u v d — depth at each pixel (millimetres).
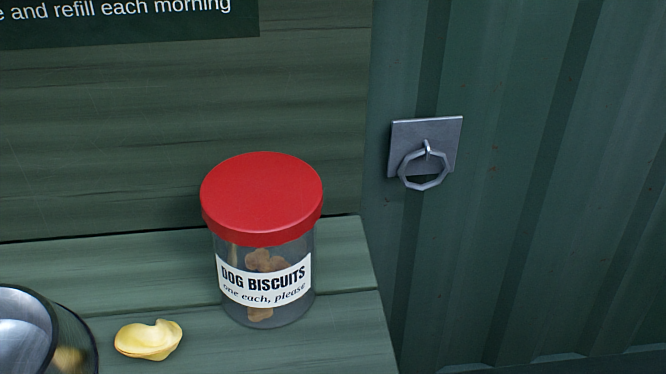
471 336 1067
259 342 685
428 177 821
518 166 845
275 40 664
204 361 667
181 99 693
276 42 665
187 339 687
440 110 758
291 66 685
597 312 1061
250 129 728
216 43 657
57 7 613
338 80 703
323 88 707
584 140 815
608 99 779
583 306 1054
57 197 753
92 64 654
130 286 738
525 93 773
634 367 1167
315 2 643
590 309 1062
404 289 958
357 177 792
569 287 1018
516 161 839
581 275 1003
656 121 827
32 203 754
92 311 713
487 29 699
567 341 1111
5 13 610
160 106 695
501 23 697
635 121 823
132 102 687
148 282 742
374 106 758
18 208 756
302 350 679
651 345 1147
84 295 728
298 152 757
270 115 720
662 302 1075
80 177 740
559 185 859
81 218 777
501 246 938
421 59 726
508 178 856
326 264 766
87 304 719
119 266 759
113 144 717
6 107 672
